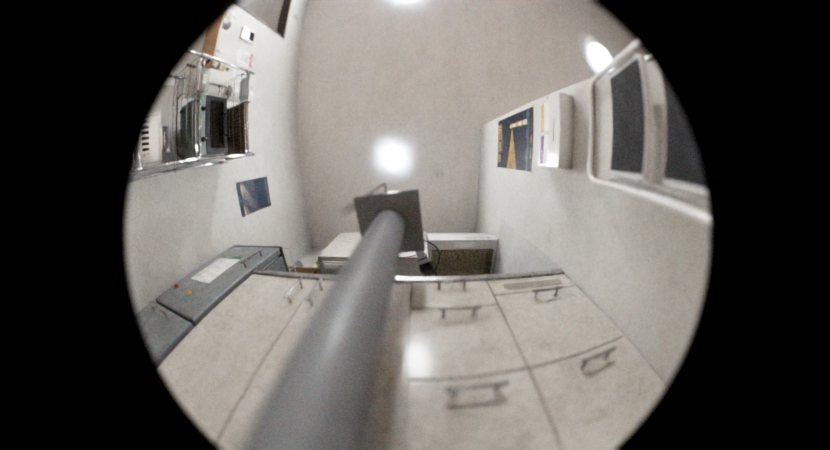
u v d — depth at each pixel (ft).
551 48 4.942
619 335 1.290
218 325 1.469
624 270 1.450
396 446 0.790
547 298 2.077
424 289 2.414
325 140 6.565
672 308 0.776
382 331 0.834
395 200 2.301
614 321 1.482
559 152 2.243
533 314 1.862
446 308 1.884
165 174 1.730
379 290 1.000
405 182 7.165
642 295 1.162
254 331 1.541
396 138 6.601
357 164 6.918
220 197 3.285
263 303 1.976
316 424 0.331
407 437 0.852
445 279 2.360
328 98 5.987
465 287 2.396
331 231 7.847
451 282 2.542
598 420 0.658
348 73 5.663
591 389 0.913
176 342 1.008
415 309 2.071
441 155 6.811
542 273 2.551
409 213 2.356
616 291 1.533
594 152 1.815
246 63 2.973
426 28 5.006
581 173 2.125
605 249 1.764
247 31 2.392
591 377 1.010
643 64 0.552
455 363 1.415
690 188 0.445
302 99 5.928
